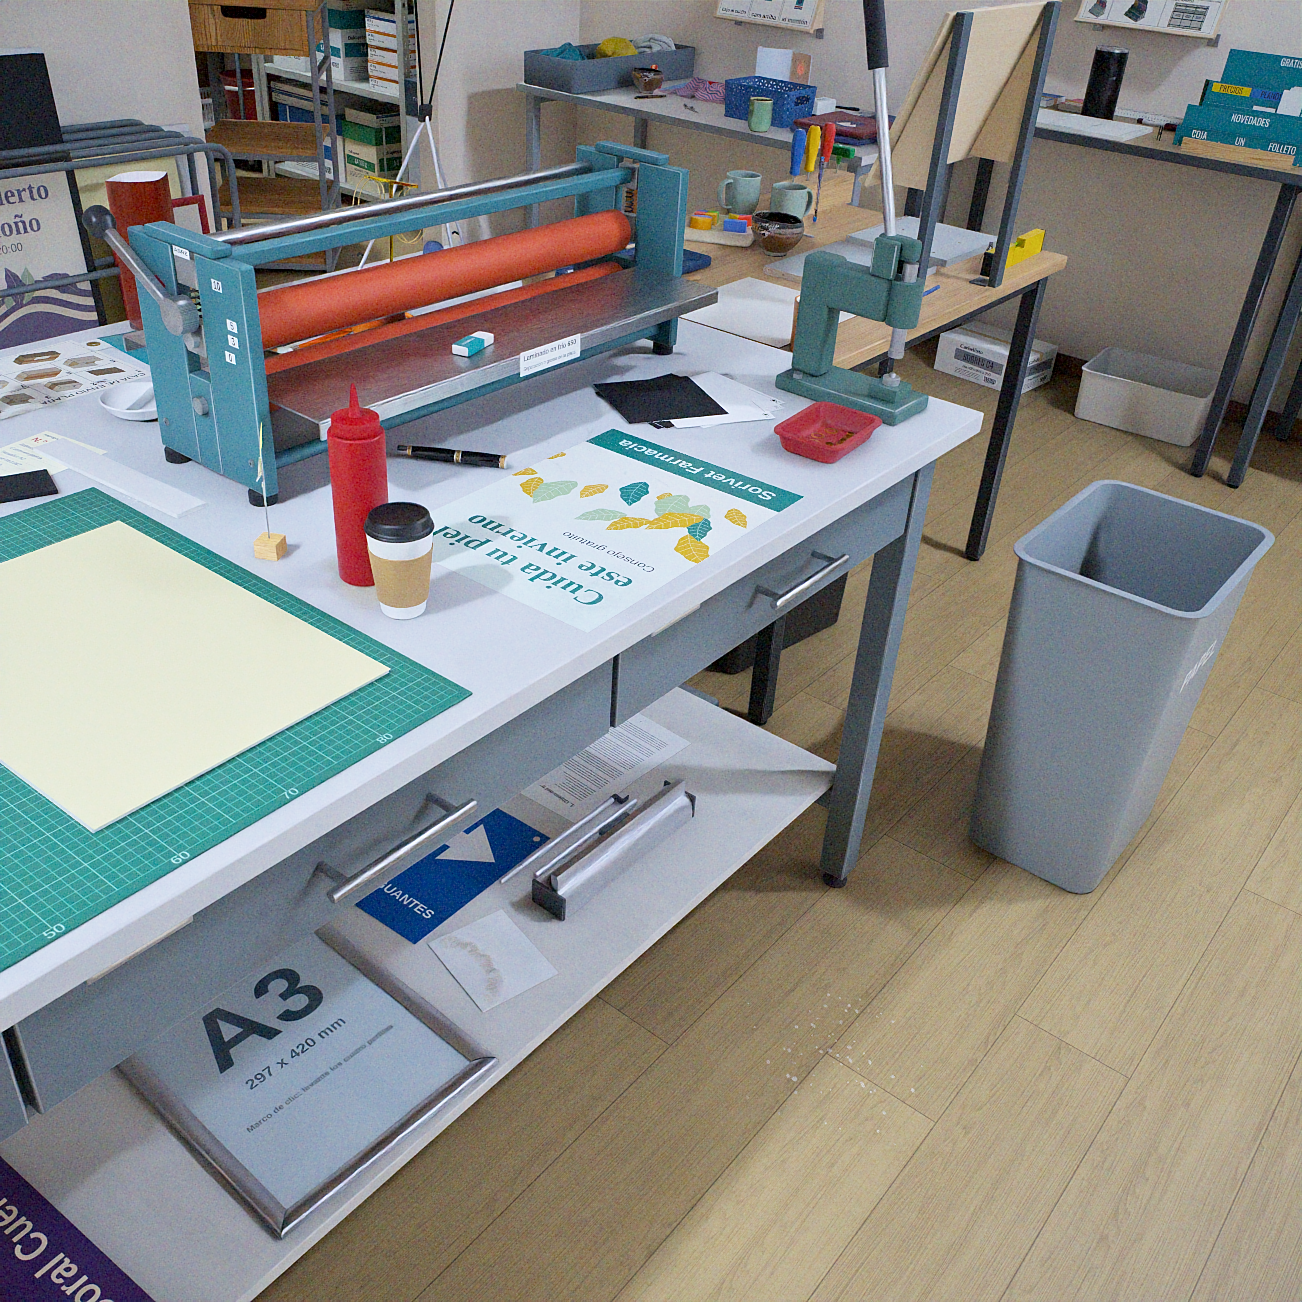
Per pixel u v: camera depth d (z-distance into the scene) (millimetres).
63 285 3574
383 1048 1640
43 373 1716
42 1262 1369
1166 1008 2081
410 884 1897
